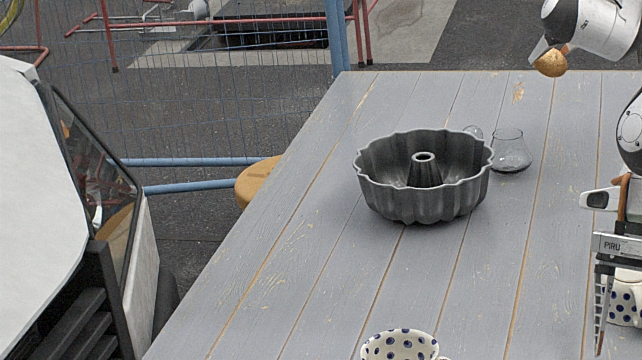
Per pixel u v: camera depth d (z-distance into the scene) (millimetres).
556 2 1802
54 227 1681
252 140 4469
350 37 5598
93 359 1716
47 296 1551
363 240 1888
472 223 1903
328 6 3404
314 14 5957
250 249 1900
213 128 4636
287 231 1948
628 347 1512
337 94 2556
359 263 1816
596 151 2121
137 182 2227
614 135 2182
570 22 1794
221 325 1681
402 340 1508
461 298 1682
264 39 6551
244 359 1589
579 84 2459
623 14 1807
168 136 4607
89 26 6339
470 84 2528
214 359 1597
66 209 1735
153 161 3922
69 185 1805
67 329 1629
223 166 3875
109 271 1747
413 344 1505
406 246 1853
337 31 3448
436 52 5244
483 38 5369
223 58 5500
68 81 5437
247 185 3146
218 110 4828
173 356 1614
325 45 6475
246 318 1693
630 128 1221
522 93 2443
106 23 5369
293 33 6489
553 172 2055
